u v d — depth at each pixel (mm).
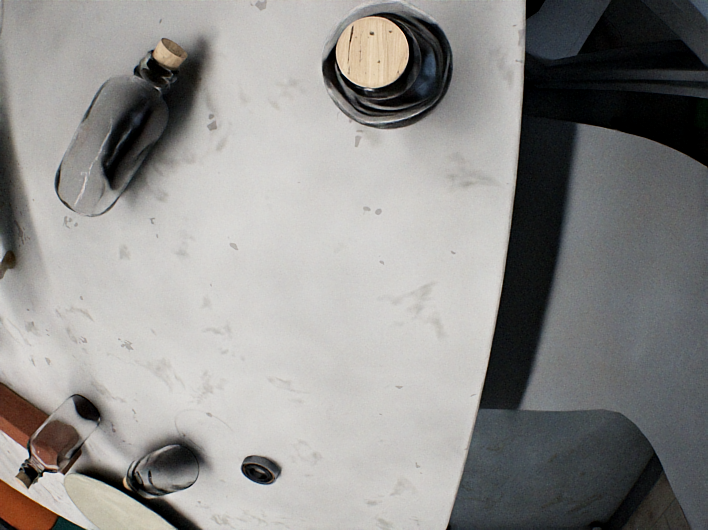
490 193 182
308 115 181
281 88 178
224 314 235
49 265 248
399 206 192
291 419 262
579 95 778
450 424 243
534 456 1214
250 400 261
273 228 207
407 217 194
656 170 414
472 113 169
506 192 181
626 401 527
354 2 158
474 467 1270
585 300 506
